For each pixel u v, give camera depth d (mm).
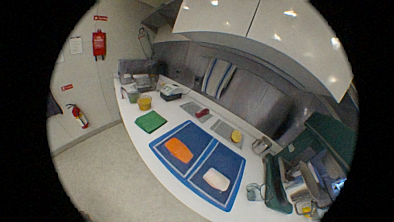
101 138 707
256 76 416
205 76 605
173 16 421
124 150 824
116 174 528
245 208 175
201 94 763
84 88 344
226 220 136
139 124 352
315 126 162
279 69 274
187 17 223
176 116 519
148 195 550
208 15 184
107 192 302
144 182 651
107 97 725
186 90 835
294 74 207
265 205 176
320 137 118
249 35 164
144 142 300
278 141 487
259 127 560
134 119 370
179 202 614
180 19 243
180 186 217
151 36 758
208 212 159
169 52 770
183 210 544
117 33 360
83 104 390
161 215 418
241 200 206
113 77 680
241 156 392
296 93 312
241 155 416
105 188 318
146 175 732
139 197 481
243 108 589
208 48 538
